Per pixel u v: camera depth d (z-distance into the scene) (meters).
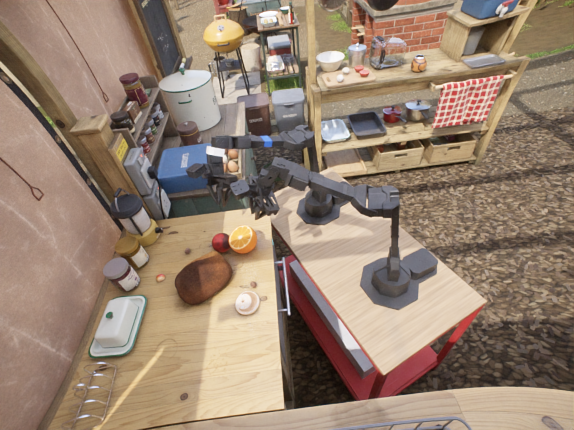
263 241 1.135
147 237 1.149
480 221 2.236
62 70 1.078
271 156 3.048
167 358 0.876
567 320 1.727
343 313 1.103
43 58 1.009
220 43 3.511
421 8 3.366
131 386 0.834
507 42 2.173
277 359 0.844
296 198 1.541
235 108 1.883
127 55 1.583
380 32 3.515
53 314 0.896
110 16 1.474
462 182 2.530
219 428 0.748
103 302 1.023
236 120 1.781
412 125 2.532
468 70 2.060
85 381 0.857
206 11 7.312
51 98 0.932
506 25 2.072
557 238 2.081
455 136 2.784
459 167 2.660
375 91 2.112
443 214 2.314
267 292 0.987
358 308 1.111
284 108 2.315
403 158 2.553
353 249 1.290
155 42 1.759
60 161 1.001
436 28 3.544
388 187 0.890
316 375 1.636
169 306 0.989
